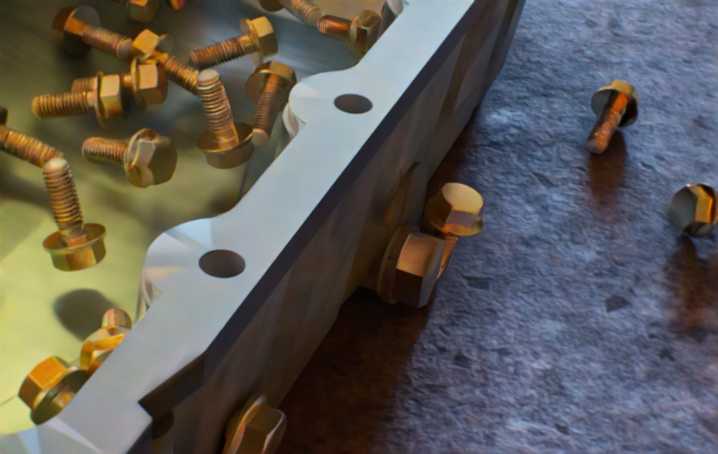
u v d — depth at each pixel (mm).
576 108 511
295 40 518
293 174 261
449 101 426
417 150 395
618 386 391
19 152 417
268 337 306
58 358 334
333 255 339
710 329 416
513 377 389
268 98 449
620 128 503
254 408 300
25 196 419
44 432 201
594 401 384
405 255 391
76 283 393
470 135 487
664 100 523
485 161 475
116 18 499
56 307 384
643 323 414
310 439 361
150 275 232
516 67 530
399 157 372
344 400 374
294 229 247
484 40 431
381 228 387
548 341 403
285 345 337
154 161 410
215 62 475
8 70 459
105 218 418
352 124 277
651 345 407
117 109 435
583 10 575
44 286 390
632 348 405
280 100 454
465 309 410
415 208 412
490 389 384
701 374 399
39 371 329
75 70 470
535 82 523
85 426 203
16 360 365
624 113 497
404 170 388
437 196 403
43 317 380
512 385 386
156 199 429
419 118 376
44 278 393
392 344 394
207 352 221
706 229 445
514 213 452
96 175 436
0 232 405
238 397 302
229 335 229
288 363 342
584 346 403
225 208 429
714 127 511
